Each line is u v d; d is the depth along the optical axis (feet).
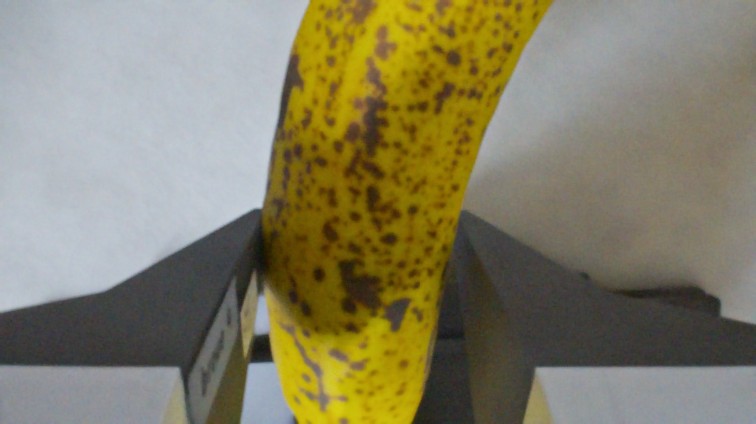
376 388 0.379
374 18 0.309
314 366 0.374
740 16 0.788
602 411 0.210
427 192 0.340
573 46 0.802
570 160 0.823
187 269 0.311
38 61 0.832
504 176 0.830
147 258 0.866
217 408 0.279
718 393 0.217
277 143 0.360
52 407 0.205
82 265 0.872
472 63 0.322
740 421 0.207
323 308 0.355
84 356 0.236
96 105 0.838
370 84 0.315
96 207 0.859
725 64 0.797
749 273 0.836
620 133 0.816
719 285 0.840
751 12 0.787
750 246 0.830
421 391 0.406
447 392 0.735
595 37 0.799
